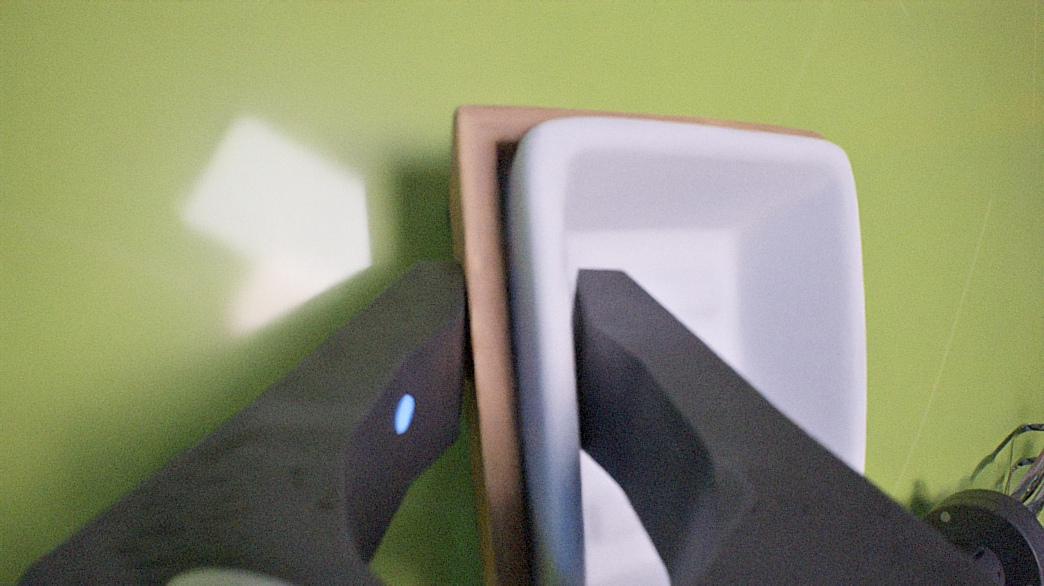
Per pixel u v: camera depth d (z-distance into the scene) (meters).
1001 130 0.277
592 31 0.160
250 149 0.123
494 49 0.147
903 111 0.228
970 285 0.257
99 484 0.111
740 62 0.184
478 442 0.115
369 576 0.057
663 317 0.104
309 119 0.129
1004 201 0.277
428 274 0.112
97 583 0.052
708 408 0.083
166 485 0.064
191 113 0.118
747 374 0.152
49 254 0.106
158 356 0.116
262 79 0.124
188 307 0.119
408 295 0.105
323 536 0.061
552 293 0.099
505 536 0.112
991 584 0.056
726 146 0.116
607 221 0.130
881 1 0.223
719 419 0.081
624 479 0.102
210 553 0.057
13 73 0.101
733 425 0.080
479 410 0.109
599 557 0.137
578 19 0.158
